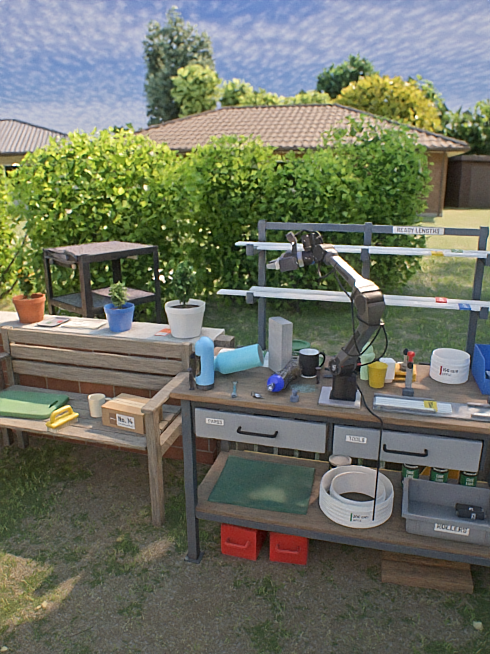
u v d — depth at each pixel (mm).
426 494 2112
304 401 1857
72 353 2773
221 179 5598
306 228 2180
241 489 2220
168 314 2747
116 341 2676
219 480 2282
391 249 2029
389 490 2108
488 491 2032
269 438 1894
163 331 2871
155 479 2310
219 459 2465
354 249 2011
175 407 2647
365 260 1954
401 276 6616
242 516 2056
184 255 5715
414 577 2011
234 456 2441
